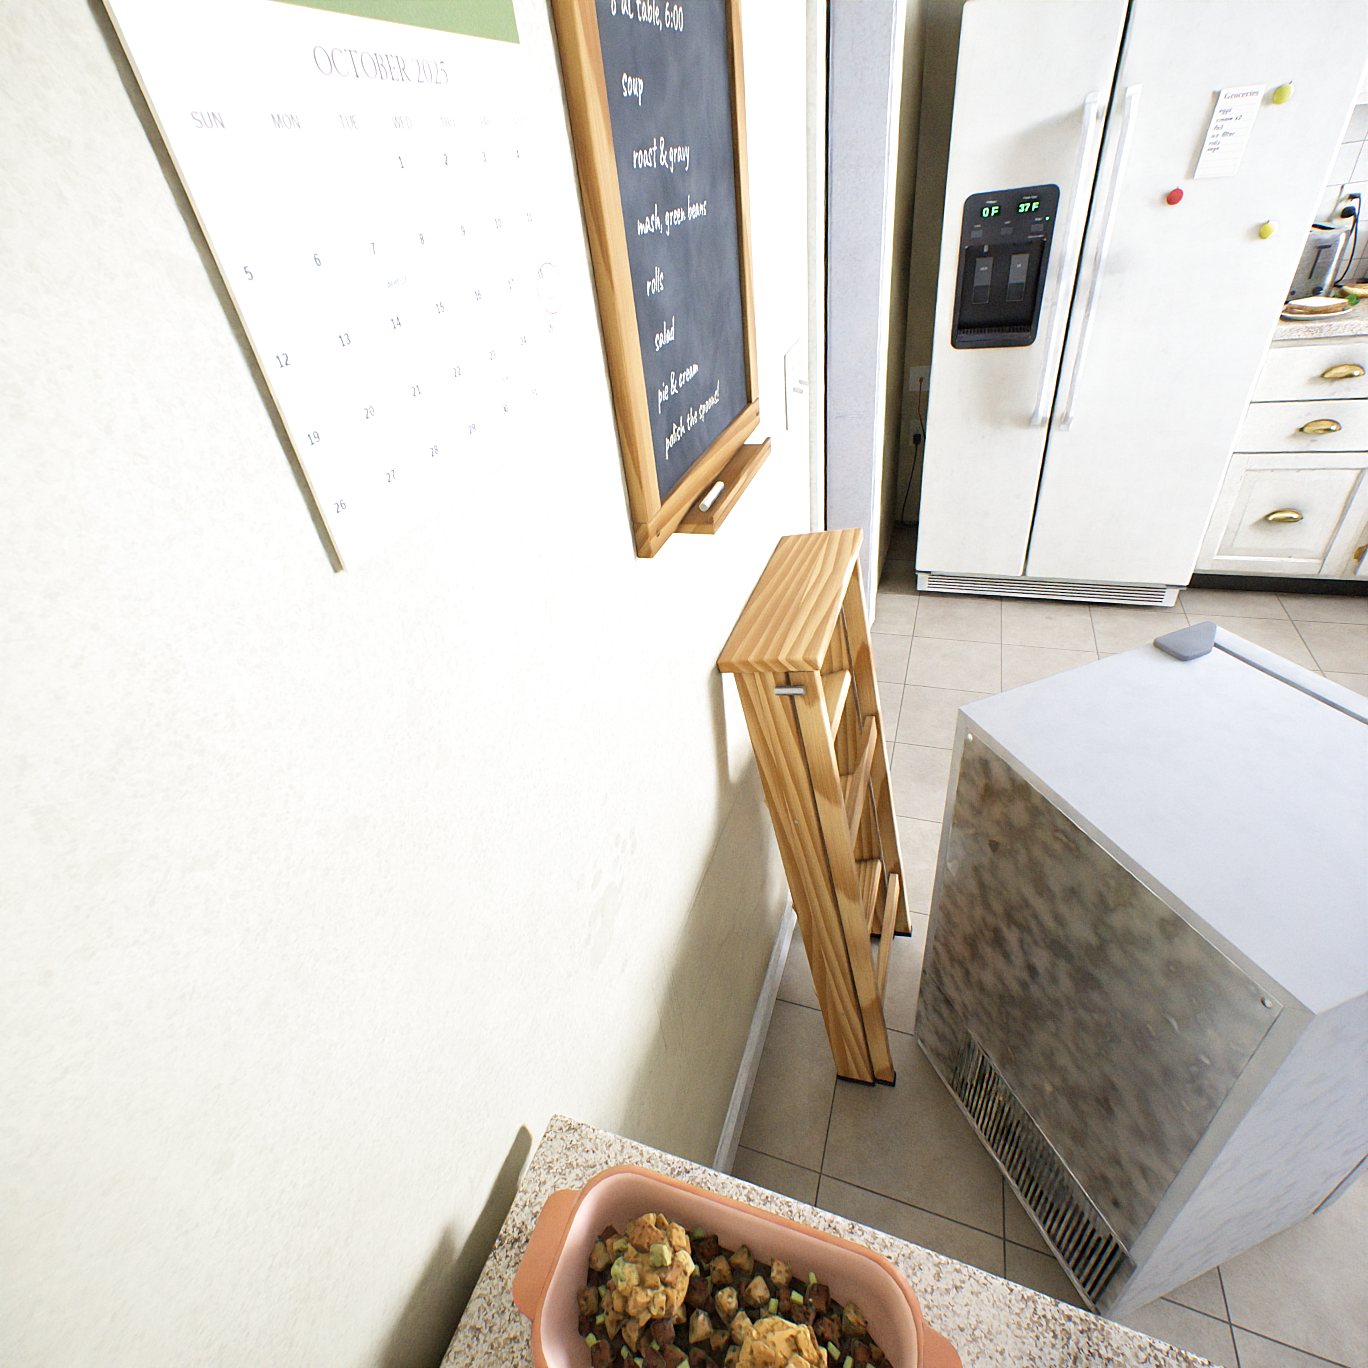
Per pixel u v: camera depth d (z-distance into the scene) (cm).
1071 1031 96.1
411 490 37.4
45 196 22.4
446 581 41.9
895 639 267.8
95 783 25.3
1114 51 184.0
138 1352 29.4
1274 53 175.7
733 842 113.2
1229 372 211.8
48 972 24.7
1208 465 226.5
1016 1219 122.7
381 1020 40.6
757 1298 44.5
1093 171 197.6
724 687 99.0
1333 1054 70.9
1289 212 189.5
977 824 104.1
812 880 112.8
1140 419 225.8
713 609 90.6
